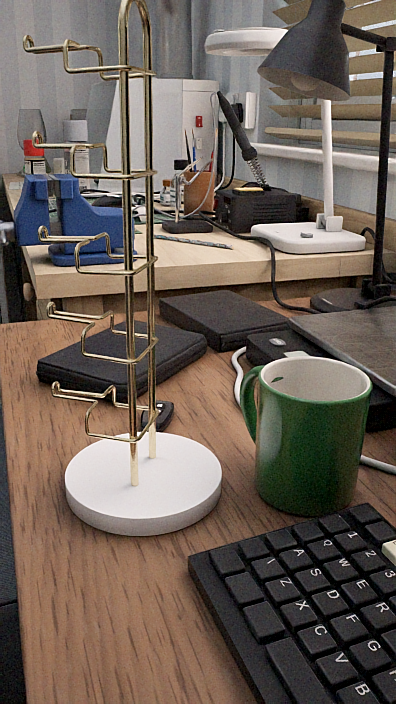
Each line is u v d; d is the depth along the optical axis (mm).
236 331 733
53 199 1583
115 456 476
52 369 623
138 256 424
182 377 661
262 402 423
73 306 890
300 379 471
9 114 2216
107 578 371
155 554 393
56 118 2274
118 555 391
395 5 1019
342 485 424
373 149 1271
